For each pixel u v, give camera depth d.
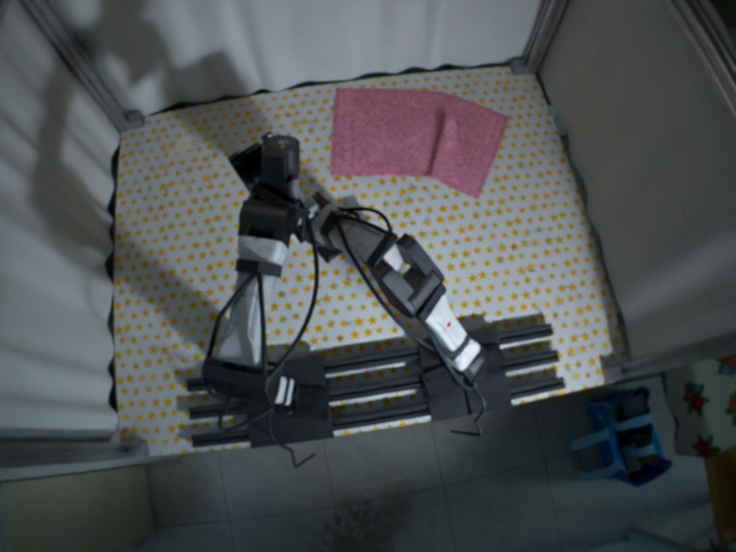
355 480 1.770
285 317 1.174
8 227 0.778
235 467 1.783
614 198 1.111
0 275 0.752
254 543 1.692
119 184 1.293
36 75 0.910
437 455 1.796
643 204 1.004
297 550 1.686
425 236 1.236
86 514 1.267
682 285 0.905
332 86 1.383
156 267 1.215
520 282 1.197
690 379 1.141
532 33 1.283
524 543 1.681
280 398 0.877
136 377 1.128
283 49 1.230
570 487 1.744
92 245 1.143
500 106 1.360
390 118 1.341
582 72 1.162
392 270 0.762
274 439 1.013
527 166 1.299
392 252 0.788
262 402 0.699
